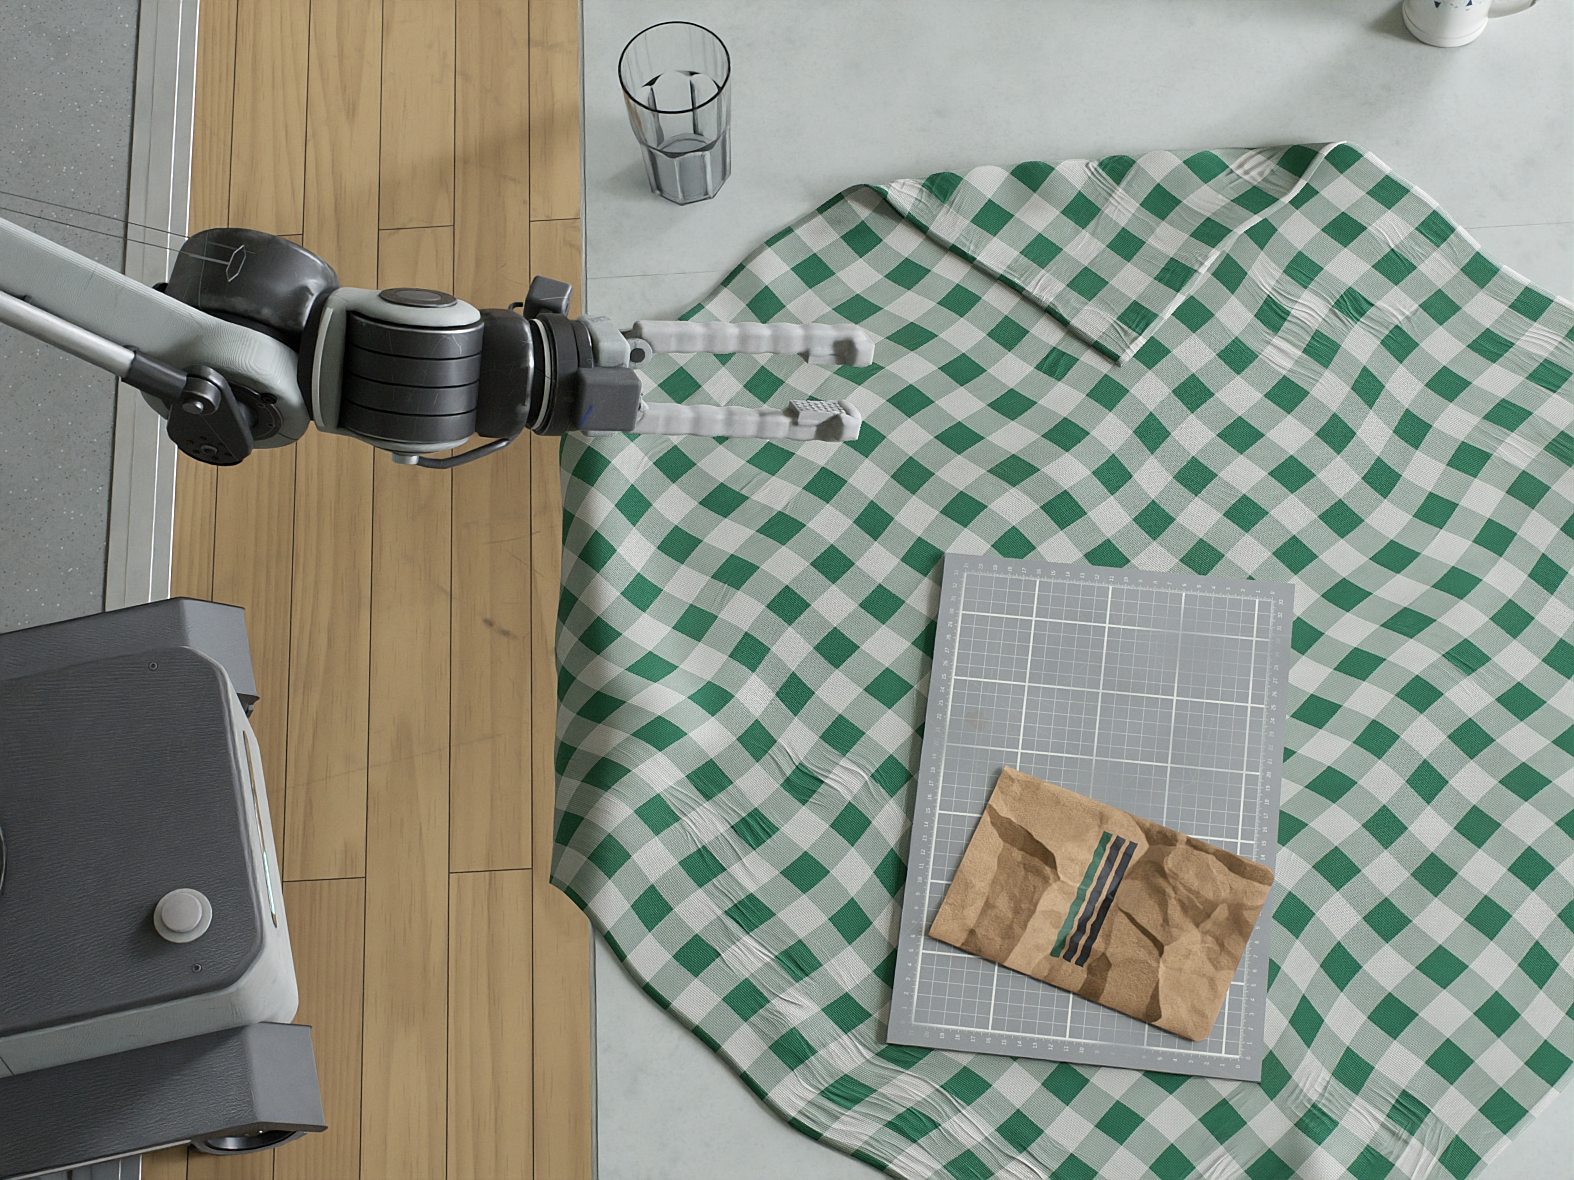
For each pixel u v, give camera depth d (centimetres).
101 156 348.9
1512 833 228.8
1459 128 254.3
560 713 237.9
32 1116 286.7
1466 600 236.5
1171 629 236.4
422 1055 303.8
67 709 293.9
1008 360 247.1
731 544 241.4
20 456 333.4
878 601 238.8
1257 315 247.8
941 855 229.7
